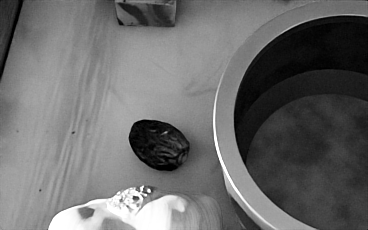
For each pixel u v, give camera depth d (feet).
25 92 1.452
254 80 1.317
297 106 1.414
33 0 1.519
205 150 1.411
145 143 1.359
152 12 1.456
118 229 1.195
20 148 1.414
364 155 1.381
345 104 1.415
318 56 1.361
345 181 1.365
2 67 1.470
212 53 1.478
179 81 1.458
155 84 1.456
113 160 1.405
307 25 1.257
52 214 1.371
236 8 1.511
